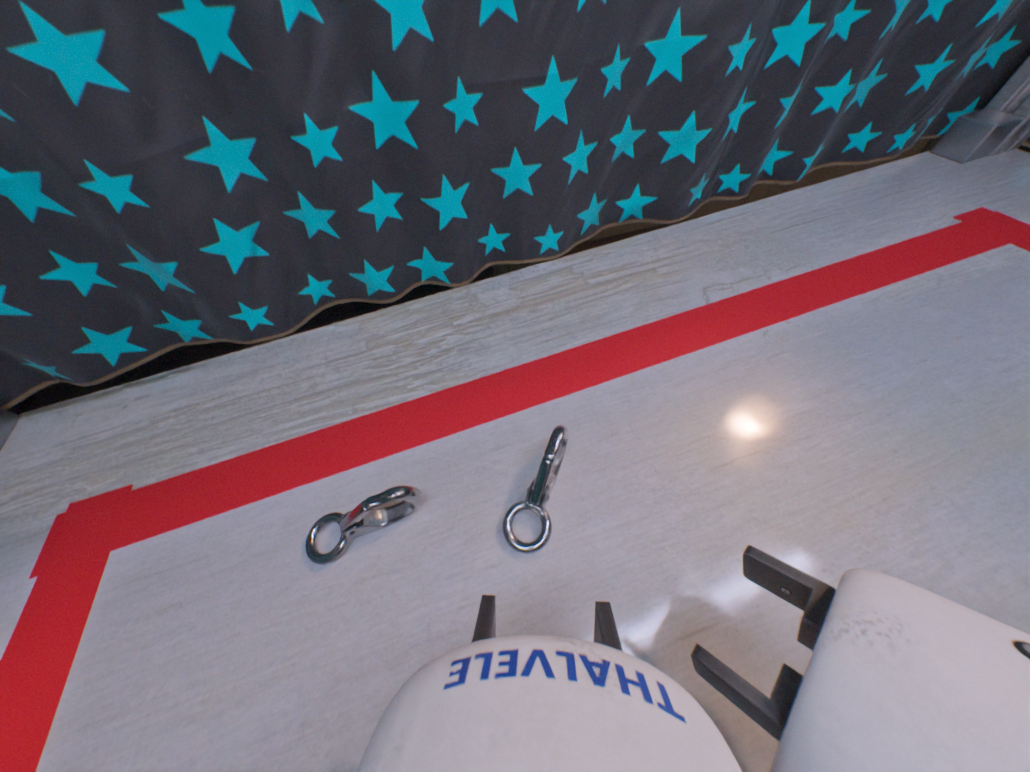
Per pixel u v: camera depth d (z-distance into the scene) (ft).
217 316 0.893
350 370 0.893
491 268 2.436
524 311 0.970
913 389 0.738
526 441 0.737
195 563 0.645
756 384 0.775
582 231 1.106
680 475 0.670
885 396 0.733
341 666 0.538
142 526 0.693
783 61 0.921
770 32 0.868
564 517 0.641
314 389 0.865
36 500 0.746
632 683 0.209
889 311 0.867
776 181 1.248
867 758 0.247
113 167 0.619
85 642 0.584
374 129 0.738
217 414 0.843
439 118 0.731
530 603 0.567
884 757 0.243
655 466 0.684
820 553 0.576
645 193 1.102
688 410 0.750
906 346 0.803
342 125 0.706
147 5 0.542
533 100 0.763
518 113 0.779
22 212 0.671
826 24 0.868
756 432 0.709
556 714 0.185
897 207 1.117
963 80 1.205
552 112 0.786
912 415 0.704
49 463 0.799
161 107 0.615
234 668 0.548
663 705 0.202
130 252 0.753
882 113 1.161
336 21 0.606
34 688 0.552
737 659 0.507
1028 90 1.152
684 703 0.213
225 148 0.699
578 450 0.716
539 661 0.217
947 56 1.048
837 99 1.045
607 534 0.619
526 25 0.668
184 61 0.596
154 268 0.781
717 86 0.869
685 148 0.982
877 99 1.134
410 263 1.006
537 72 0.726
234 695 0.528
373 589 0.597
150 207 0.678
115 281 0.810
